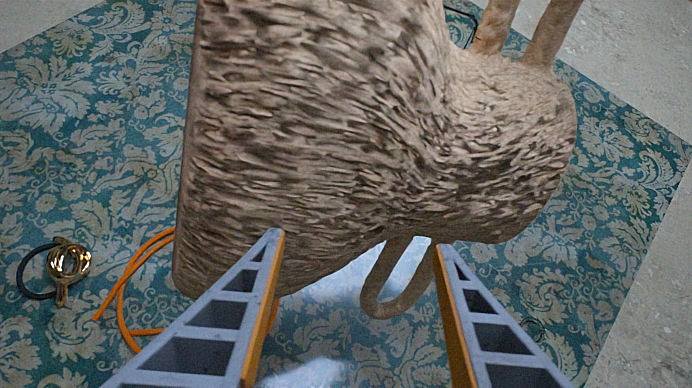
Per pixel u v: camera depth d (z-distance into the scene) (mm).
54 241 410
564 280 475
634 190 547
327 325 414
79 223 422
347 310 424
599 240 505
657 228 526
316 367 396
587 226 511
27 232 410
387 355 410
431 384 405
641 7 729
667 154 584
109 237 420
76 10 541
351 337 413
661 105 627
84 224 422
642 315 471
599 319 460
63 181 438
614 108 608
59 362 367
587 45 662
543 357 113
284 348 399
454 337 122
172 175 459
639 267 497
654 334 463
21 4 532
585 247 498
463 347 115
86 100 484
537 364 111
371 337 415
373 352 410
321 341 407
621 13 712
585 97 609
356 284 437
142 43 532
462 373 112
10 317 376
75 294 392
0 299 381
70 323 381
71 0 547
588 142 571
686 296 490
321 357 400
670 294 488
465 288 135
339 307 424
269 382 384
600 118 595
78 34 523
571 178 540
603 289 477
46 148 451
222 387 97
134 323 389
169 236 430
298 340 404
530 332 442
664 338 463
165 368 109
